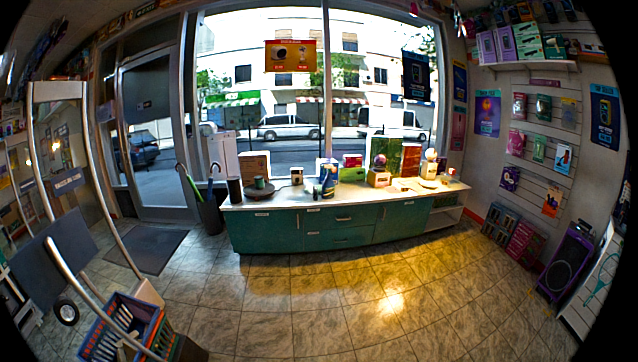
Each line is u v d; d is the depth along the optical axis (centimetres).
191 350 47.8
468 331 54.4
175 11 111.8
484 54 105.8
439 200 154.0
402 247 150.6
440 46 149.8
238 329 80.6
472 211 175.7
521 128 94.6
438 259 126.1
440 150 192.5
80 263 17.1
